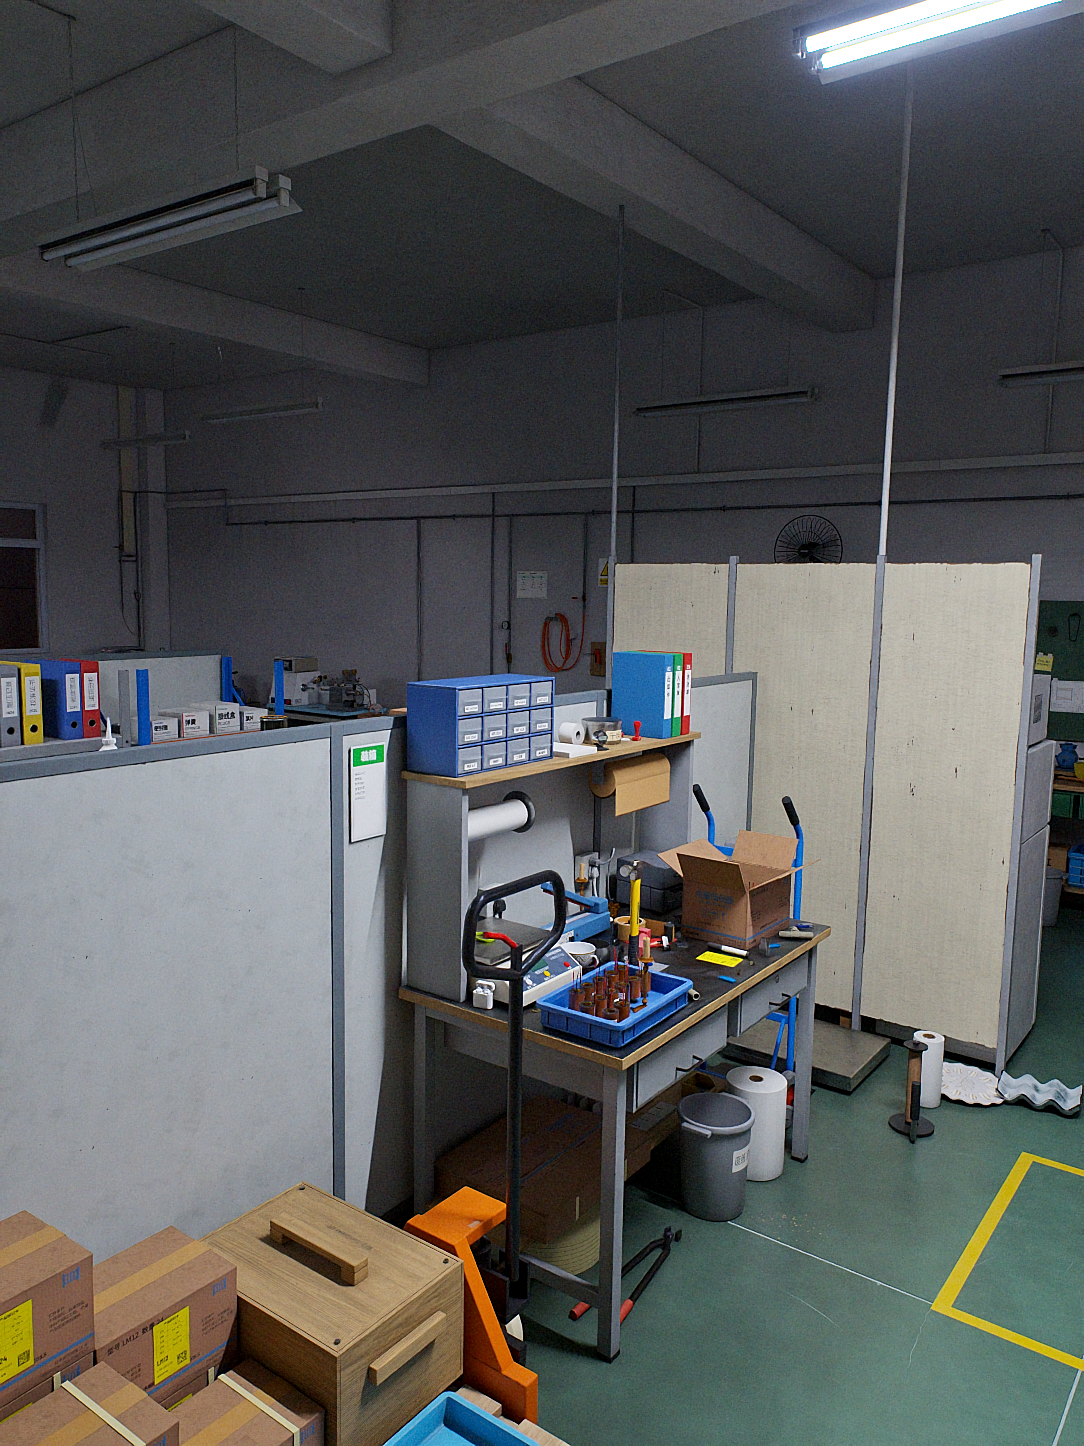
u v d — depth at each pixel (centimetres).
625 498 813.0
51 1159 213.8
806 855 452.1
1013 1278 295.3
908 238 609.8
